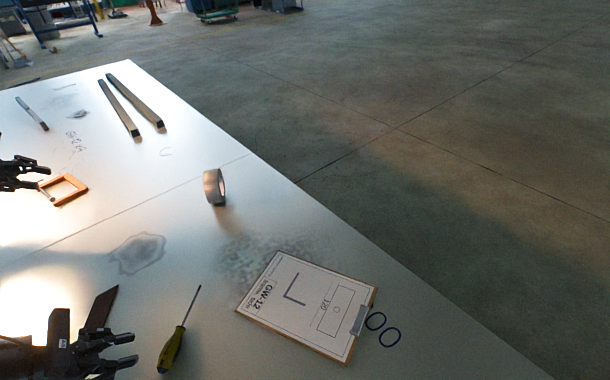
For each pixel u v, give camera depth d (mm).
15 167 856
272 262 895
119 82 2054
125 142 1496
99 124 1667
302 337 723
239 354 705
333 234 971
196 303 810
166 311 796
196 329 755
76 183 1231
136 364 698
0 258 964
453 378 643
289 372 670
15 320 796
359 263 882
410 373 655
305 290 819
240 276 869
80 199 1173
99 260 938
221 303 807
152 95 1943
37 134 1619
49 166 1367
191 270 893
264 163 1290
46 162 1395
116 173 1295
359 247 926
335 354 690
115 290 846
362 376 656
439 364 665
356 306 777
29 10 6668
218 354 707
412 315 754
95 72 2387
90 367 591
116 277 886
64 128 1655
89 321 779
